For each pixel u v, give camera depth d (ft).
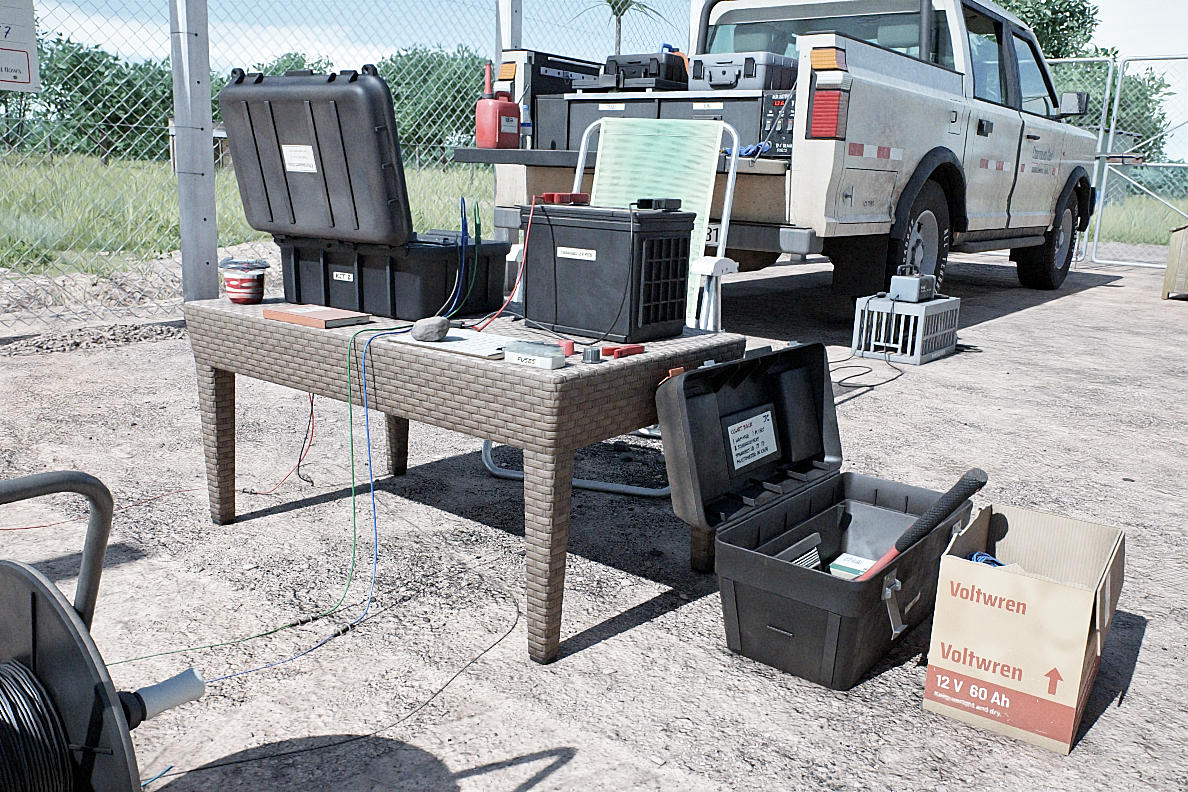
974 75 17.086
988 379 12.586
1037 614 4.213
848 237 15.397
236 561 5.927
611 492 7.492
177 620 5.143
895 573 4.735
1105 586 4.234
